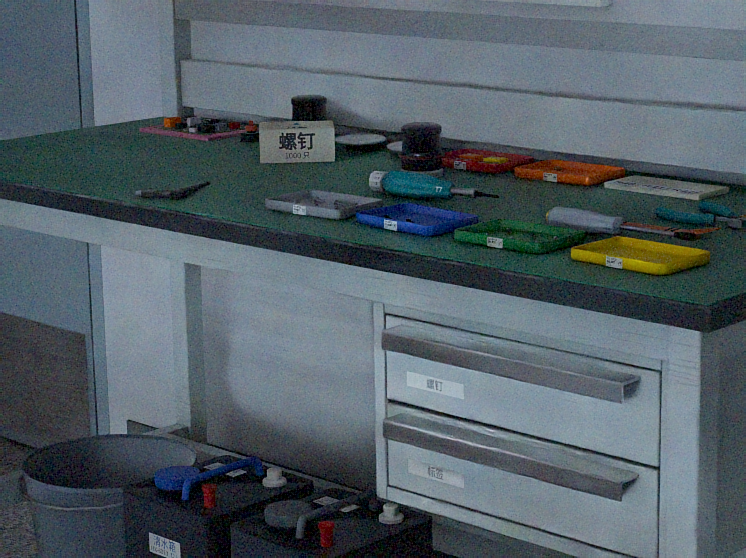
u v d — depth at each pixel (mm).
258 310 3326
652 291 1935
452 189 2422
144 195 2505
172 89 3238
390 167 2712
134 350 3593
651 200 2427
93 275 3641
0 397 3933
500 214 2353
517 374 2100
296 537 2611
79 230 2631
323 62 3108
